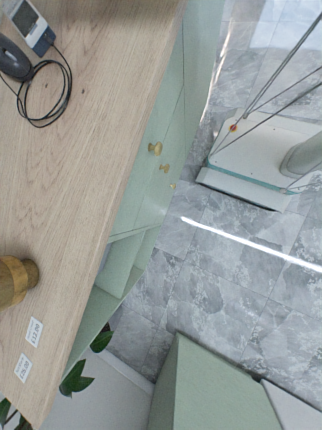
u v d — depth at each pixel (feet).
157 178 1.612
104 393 3.196
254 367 3.044
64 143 0.863
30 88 0.945
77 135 0.837
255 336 3.042
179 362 2.595
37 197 0.921
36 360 0.914
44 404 0.893
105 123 0.785
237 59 3.173
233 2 3.203
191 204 3.424
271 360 2.961
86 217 0.816
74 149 0.842
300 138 2.273
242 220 3.125
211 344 3.281
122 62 0.759
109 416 2.900
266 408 2.363
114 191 0.767
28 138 0.947
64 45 0.868
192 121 2.296
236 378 2.677
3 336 1.002
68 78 0.844
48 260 0.892
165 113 1.162
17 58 0.835
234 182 2.715
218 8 1.466
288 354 2.883
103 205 0.785
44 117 0.874
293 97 2.889
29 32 0.814
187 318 3.432
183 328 3.456
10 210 0.991
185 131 2.083
